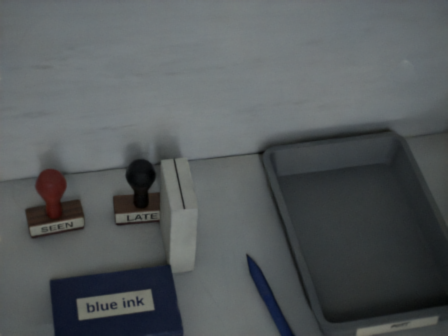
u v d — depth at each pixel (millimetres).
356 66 804
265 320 743
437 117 880
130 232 794
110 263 771
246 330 736
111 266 769
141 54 744
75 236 787
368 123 867
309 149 835
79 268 766
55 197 747
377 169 857
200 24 732
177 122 813
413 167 823
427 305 759
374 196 834
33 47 716
